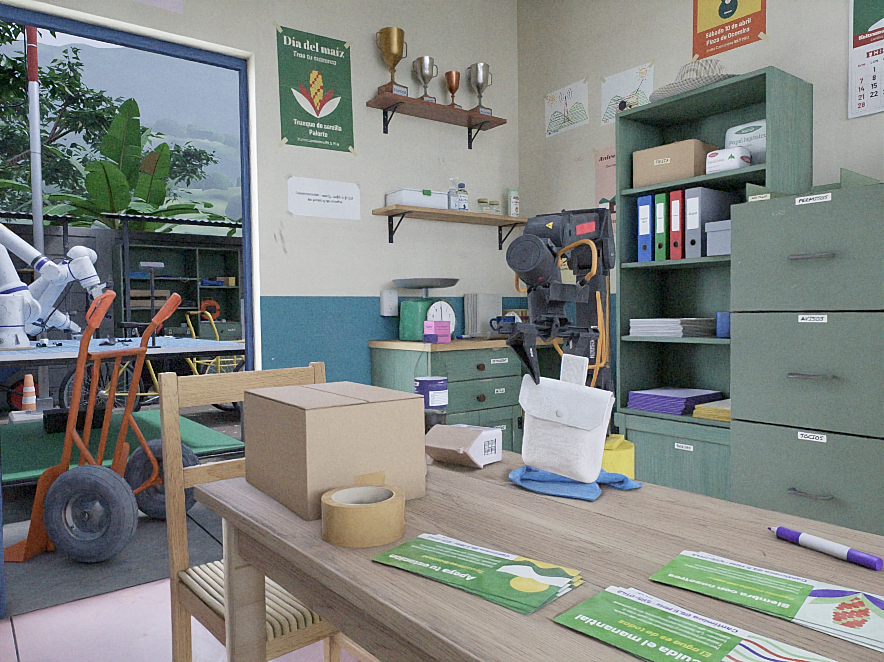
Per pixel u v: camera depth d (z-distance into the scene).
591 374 1.270
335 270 2.801
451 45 3.163
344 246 2.826
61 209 8.109
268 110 2.606
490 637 0.552
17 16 2.157
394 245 2.983
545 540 0.781
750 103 2.409
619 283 2.580
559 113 3.207
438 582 0.665
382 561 0.714
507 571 0.682
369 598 0.642
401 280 2.740
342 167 2.813
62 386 5.323
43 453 3.653
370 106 2.878
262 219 2.598
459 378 2.637
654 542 0.769
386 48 2.815
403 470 0.948
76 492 2.593
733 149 2.218
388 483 0.934
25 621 2.128
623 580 0.663
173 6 2.378
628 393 2.626
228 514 0.937
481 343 2.680
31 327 4.244
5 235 3.497
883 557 0.714
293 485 0.901
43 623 2.112
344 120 2.814
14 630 2.070
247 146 2.639
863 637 0.539
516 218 3.176
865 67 2.125
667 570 0.679
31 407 6.015
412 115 3.019
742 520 0.843
